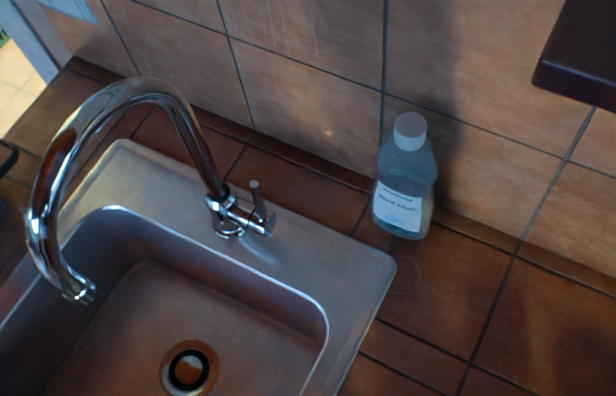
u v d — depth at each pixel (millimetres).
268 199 832
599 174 595
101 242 887
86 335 926
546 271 759
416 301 752
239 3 643
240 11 654
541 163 625
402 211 721
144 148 879
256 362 890
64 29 906
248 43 701
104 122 480
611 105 291
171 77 868
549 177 638
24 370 837
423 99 629
